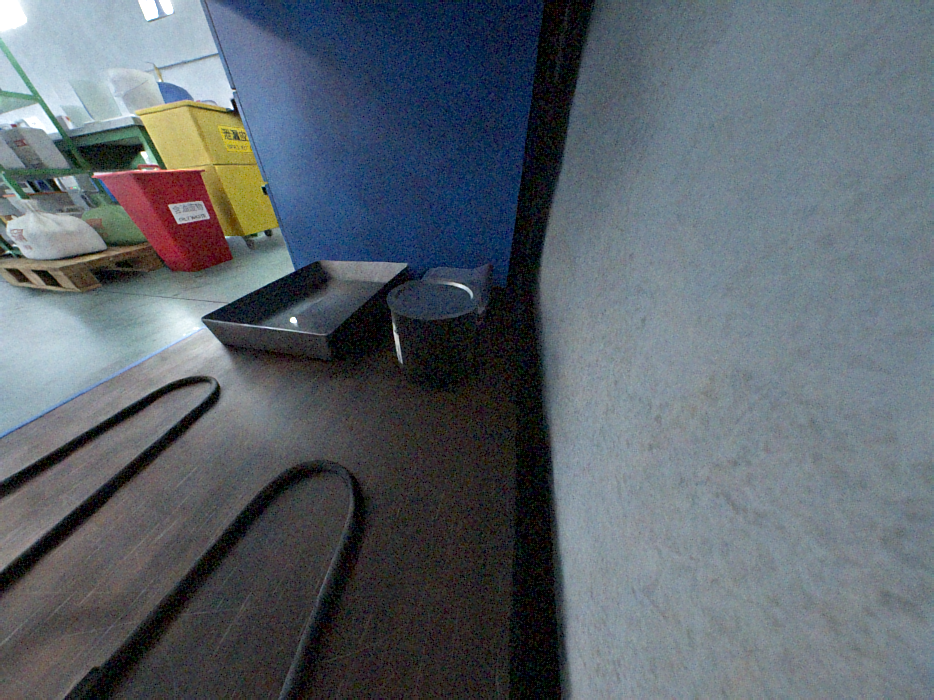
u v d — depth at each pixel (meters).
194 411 0.317
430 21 0.390
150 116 1.385
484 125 0.458
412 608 0.171
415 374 0.356
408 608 0.171
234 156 1.582
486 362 0.398
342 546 0.195
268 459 0.269
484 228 0.573
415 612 0.170
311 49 0.447
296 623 0.165
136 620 0.165
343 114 0.500
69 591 0.177
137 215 1.286
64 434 0.298
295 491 0.241
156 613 0.162
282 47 0.454
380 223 0.625
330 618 0.167
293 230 0.695
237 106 0.537
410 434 0.294
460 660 0.150
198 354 0.438
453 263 0.643
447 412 0.319
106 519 0.219
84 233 1.370
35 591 0.176
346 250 0.694
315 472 0.257
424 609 0.171
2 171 1.360
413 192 0.562
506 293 0.614
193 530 0.212
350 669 0.148
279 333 0.390
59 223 1.302
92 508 0.226
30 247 1.281
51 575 0.184
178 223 1.339
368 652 0.154
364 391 0.353
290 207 0.655
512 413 0.315
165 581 0.183
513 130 0.452
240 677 0.145
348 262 0.674
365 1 0.392
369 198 0.593
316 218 0.657
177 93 3.166
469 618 0.166
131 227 1.539
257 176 1.757
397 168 0.540
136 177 1.142
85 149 1.841
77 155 1.617
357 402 0.336
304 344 0.394
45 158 1.523
